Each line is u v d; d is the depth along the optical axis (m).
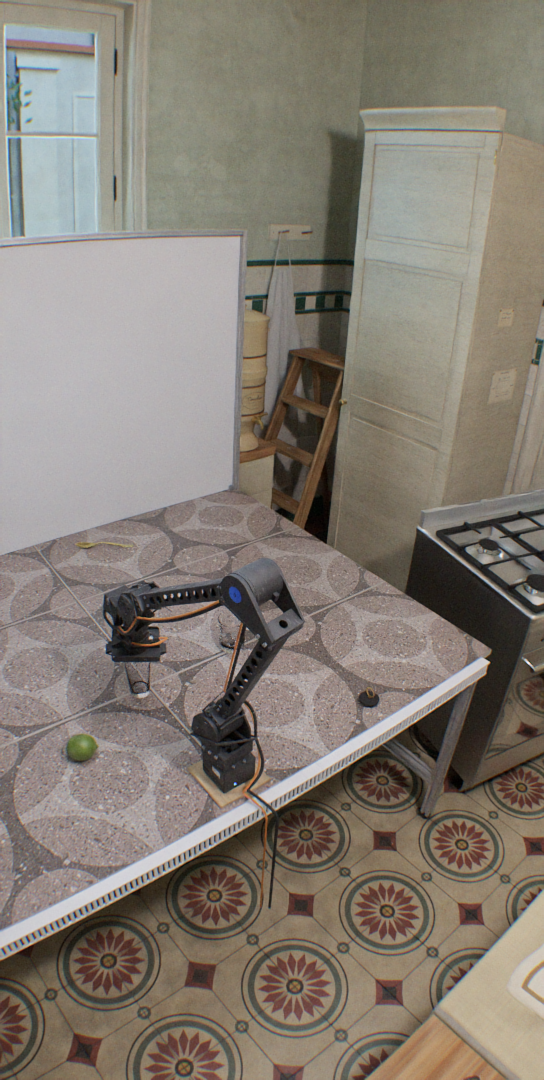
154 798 1.308
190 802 1.307
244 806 1.311
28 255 1.714
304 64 2.672
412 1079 0.828
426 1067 0.844
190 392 2.311
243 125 2.646
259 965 1.716
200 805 1.302
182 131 2.481
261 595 1.034
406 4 2.546
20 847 1.164
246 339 2.545
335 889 1.961
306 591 2.029
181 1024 1.539
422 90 2.684
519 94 2.345
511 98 2.380
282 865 2.034
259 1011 1.590
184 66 2.331
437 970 1.714
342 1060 1.473
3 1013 1.496
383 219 2.498
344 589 2.052
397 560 3.076
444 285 2.390
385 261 2.564
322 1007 1.609
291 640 1.811
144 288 2.004
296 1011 1.596
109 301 1.949
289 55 2.600
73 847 1.180
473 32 2.371
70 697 1.550
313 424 3.842
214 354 2.301
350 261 3.401
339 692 1.636
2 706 1.498
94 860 1.160
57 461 2.091
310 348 3.319
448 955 1.758
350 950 1.772
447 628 1.899
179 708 1.550
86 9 2.026
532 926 1.057
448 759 2.065
